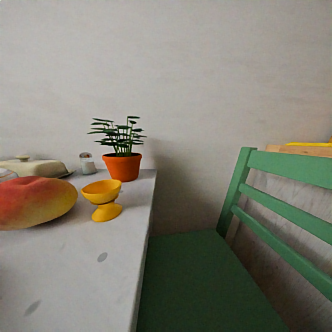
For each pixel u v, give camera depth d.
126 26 0.279
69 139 0.363
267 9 0.289
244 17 0.291
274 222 0.385
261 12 0.290
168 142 0.391
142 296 0.234
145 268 0.286
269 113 0.383
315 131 0.419
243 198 0.508
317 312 0.277
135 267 0.093
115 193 0.140
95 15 0.269
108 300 0.073
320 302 0.272
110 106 0.338
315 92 0.370
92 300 0.073
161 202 0.481
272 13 0.292
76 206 0.173
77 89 0.317
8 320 0.064
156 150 0.398
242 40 0.307
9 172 0.159
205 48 0.307
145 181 0.286
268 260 0.404
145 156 0.402
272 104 0.373
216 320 0.206
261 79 0.344
